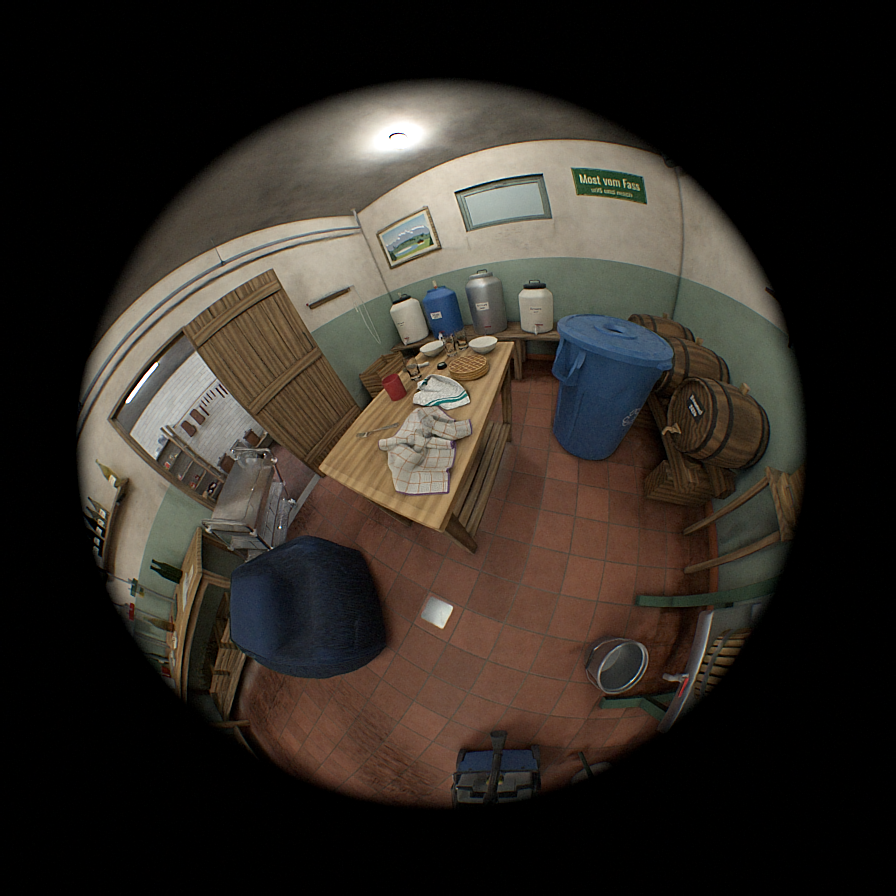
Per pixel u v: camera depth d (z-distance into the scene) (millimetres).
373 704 431
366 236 1457
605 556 729
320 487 1765
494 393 649
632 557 646
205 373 1636
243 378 949
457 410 644
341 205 861
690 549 443
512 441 1456
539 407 1600
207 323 549
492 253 1333
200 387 1606
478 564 963
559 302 1457
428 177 738
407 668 614
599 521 866
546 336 1441
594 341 615
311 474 1958
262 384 1102
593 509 926
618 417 769
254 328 885
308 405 1508
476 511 970
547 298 1241
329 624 575
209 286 455
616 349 546
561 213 714
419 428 586
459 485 465
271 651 383
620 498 886
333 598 691
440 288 1611
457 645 676
